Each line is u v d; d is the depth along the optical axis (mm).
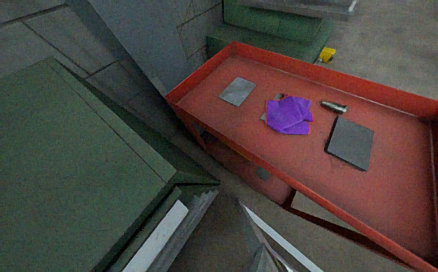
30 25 374
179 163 251
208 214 922
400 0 2599
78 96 269
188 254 817
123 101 708
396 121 351
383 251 263
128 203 157
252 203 939
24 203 165
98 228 146
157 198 167
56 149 205
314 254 780
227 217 905
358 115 368
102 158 191
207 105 427
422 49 1735
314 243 805
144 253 160
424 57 1648
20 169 191
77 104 256
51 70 330
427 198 258
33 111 254
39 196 168
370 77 1526
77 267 130
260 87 455
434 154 297
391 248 206
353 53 1791
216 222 894
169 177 170
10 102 274
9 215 159
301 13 471
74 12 425
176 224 173
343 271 736
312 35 648
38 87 295
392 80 1478
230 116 397
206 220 904
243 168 922
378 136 332
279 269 133
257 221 710
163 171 175
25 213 159
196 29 854
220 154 989
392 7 2458
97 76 560
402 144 317
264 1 515
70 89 283
